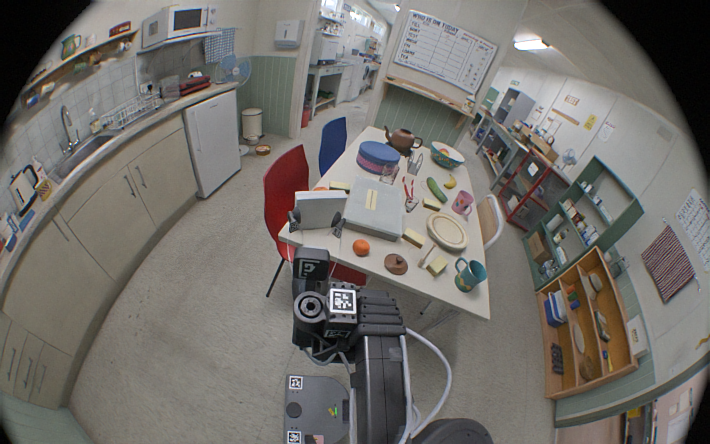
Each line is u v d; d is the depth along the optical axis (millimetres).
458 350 1394
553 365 1388
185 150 1154
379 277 668
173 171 1144
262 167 2019
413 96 1708
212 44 1014
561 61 1097
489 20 768
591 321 1210
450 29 1007
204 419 872
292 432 833
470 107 1495
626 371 615
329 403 939
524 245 2345
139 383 841
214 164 1509
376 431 193
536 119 2506
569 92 1478
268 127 2402
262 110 2213
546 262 1921
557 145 2000
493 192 2979
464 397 1216
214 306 1213
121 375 815
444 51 1218
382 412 205
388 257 681
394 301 279
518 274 2008
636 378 530
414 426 200
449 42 1124
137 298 1086
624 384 629
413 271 691
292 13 1152
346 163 962
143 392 824
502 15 654
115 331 927
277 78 1838
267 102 2113
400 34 1211
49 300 430
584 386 935
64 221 464
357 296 277
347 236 711
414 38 1202
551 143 2001
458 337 1449
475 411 1171
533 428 1126
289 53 1566
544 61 1541
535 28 785
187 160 1222
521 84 2960
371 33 3982
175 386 912
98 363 777
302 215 634
